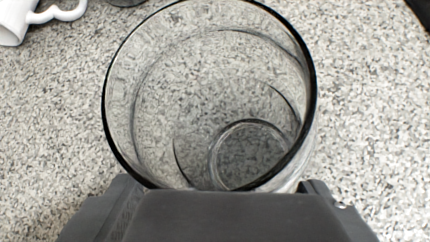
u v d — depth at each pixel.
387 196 0.264
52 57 0.394
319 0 0.314
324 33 0.307
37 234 0.354
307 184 0.169
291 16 0.320
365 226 0.126
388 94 0.279
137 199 0.175
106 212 0.143
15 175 0.377
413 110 0.270
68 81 0.380
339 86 0.294
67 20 0.386
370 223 0.265
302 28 0.314
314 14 0.313
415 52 0.277
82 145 0.359
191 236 0.054
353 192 0.274
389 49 0.286
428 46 0.274
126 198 0.158
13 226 0.365
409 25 0.283
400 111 0.273
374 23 0.294
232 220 0.059
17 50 0.413
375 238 0.118
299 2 0.320
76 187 0.351
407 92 0.274
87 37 0.384
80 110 0.368
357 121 0.284
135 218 0.061
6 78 0.409
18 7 0.365
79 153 0.358
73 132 0.365
